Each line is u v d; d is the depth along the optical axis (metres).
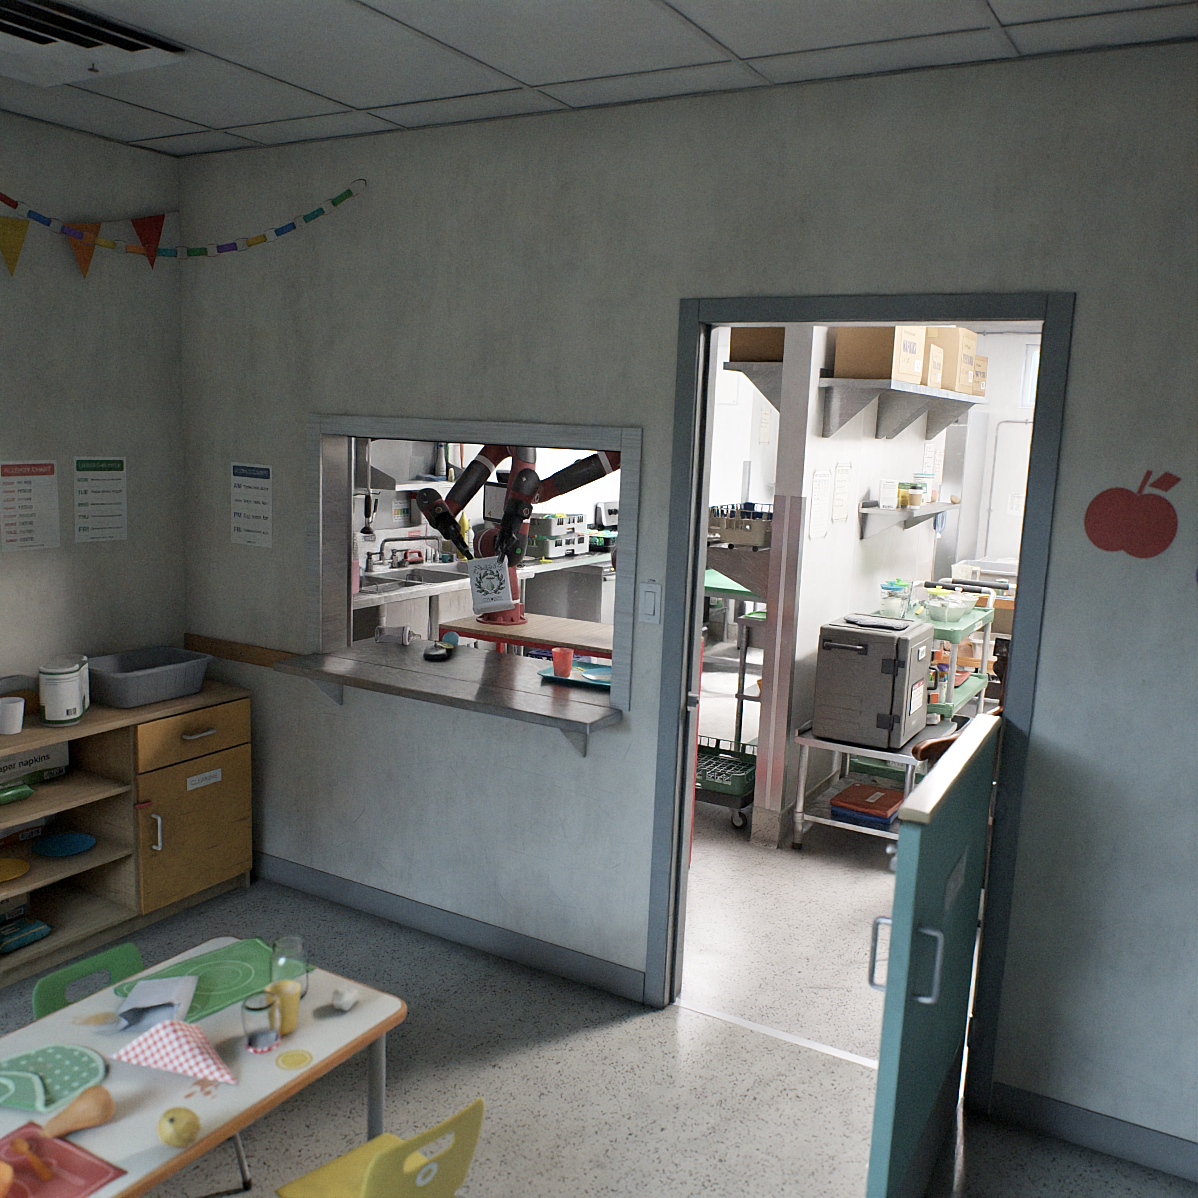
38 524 3.733
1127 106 2.515
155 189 3.971
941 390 5.113
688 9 2.399
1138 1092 2.758
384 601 5.312
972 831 2.624
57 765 3.704
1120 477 2.615
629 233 3.175
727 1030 3.320
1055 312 2.632
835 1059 3.188
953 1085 2.841
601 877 3.487
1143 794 2.672
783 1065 3.148
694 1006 3.448
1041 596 2.724
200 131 3.646
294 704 4.073
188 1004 2.383
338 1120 2.820
